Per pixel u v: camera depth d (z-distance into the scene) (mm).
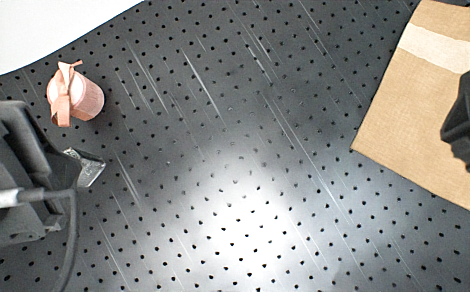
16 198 159
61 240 390
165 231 390
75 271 384
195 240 388
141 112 413
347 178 395
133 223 392
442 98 403
